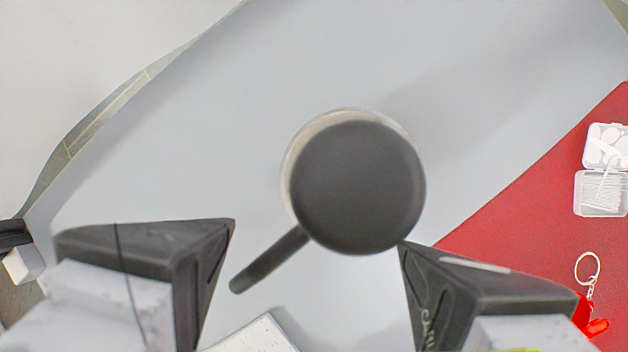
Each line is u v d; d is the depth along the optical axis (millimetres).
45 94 210
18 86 183
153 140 269
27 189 276
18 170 250
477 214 248
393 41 252
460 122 249
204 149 266
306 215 72
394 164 70
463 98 249
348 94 256
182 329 64
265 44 260
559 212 242
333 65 256
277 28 259
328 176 71
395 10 251
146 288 54
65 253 56
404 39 251
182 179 268
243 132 263
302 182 72
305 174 71
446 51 249
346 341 260
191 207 268
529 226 245
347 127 71
